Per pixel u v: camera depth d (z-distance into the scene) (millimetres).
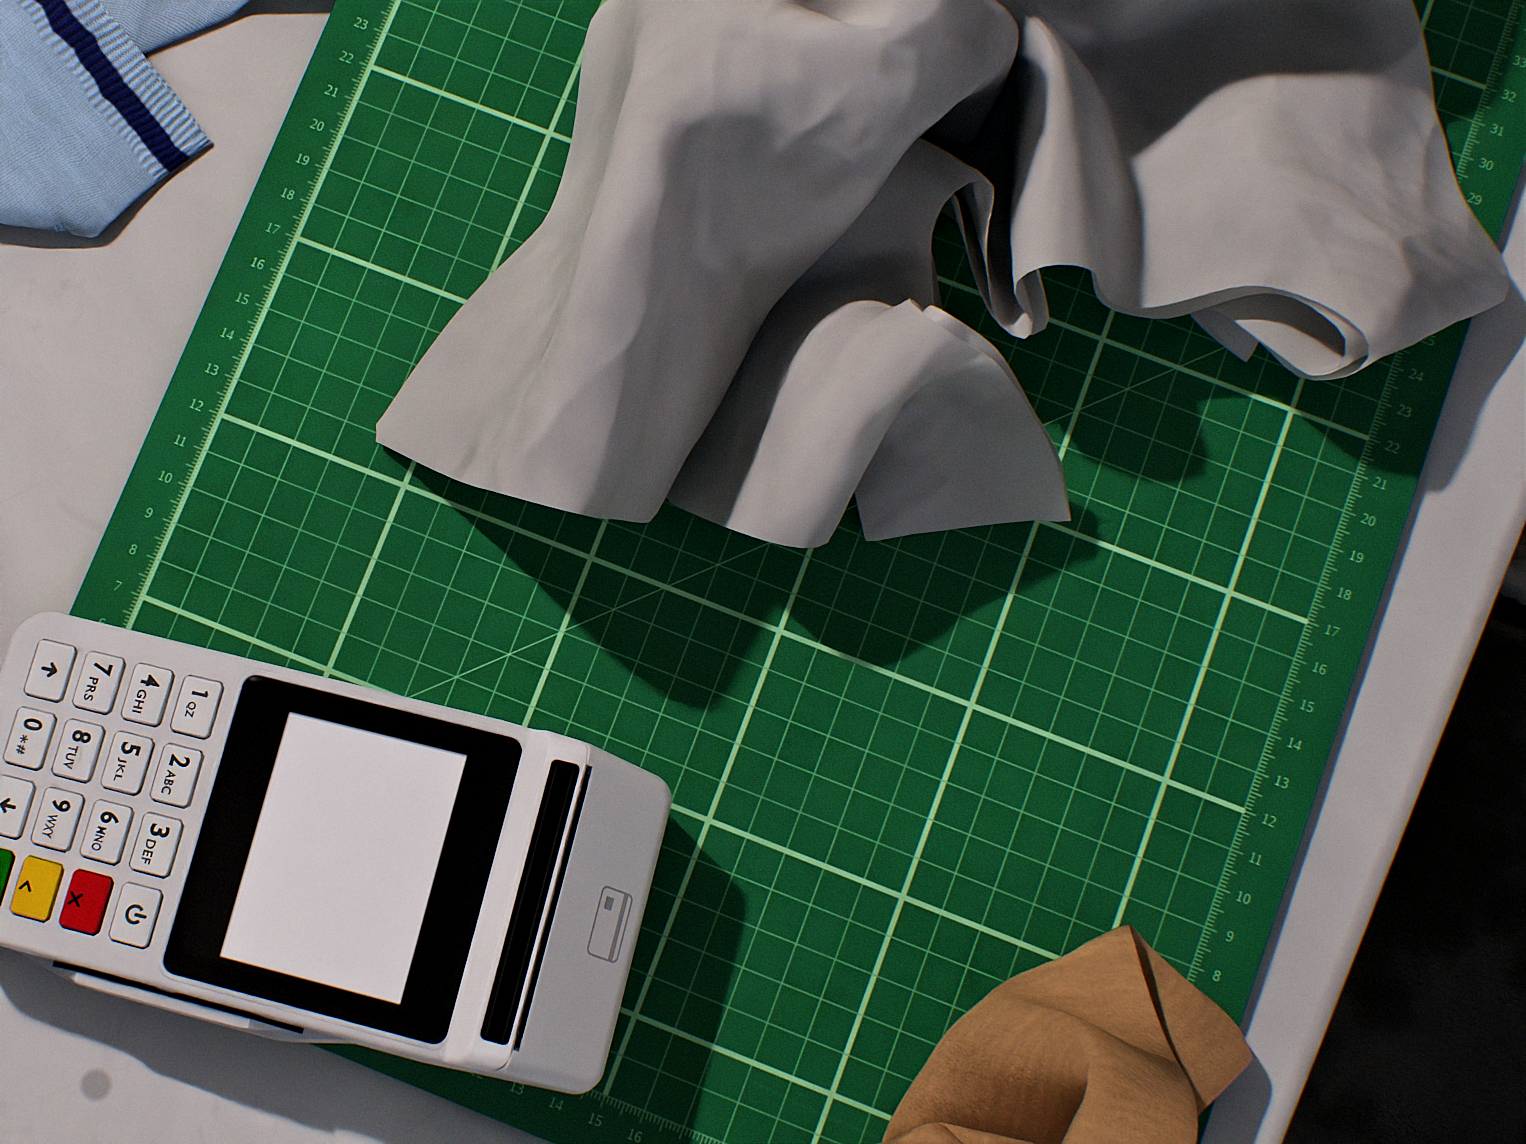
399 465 665
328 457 666
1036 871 642
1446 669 656
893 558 659
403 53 689
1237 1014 634
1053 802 646
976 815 645
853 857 643
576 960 594
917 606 656
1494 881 1490
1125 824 644
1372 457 664
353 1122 634
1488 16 689
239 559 660
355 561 660
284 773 613
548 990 589
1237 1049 624
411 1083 632
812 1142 629
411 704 613
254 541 661
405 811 607
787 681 653
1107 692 651
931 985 636
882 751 649
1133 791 646
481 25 691
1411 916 1487
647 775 608
